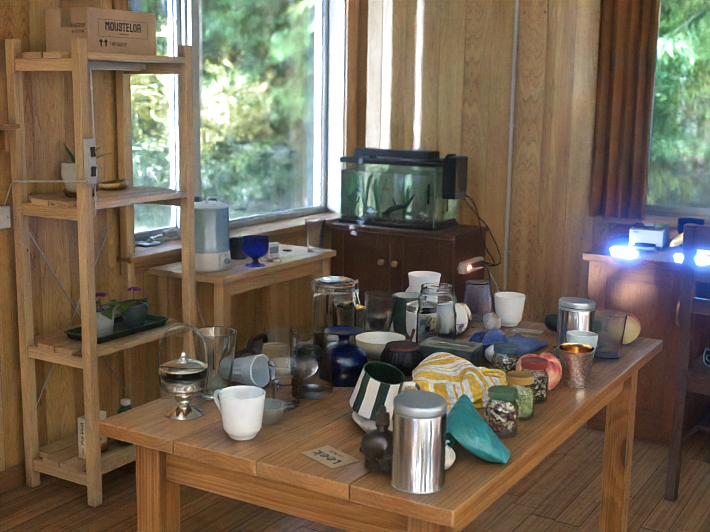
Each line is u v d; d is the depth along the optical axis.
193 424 1.850
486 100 4.696
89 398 3.173
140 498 1.903
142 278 3.828
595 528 3.142
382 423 1.617
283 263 3.903
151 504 1.890
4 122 3.194
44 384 3.432
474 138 4.757
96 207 3.101
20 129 3.178
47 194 3.293
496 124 4.688
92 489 3.231
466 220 4.843
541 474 3.577
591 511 3.268
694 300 3.240
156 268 3.750
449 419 1.693
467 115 4.758
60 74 3.371
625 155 4.303
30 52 3.079
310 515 1.717
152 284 3.881
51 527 3.087
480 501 1.576
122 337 3.354
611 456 2.544
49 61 3.050
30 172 3.306
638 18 4.206
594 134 4.377
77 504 3.260
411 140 4.934
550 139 4.562
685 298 3.245
